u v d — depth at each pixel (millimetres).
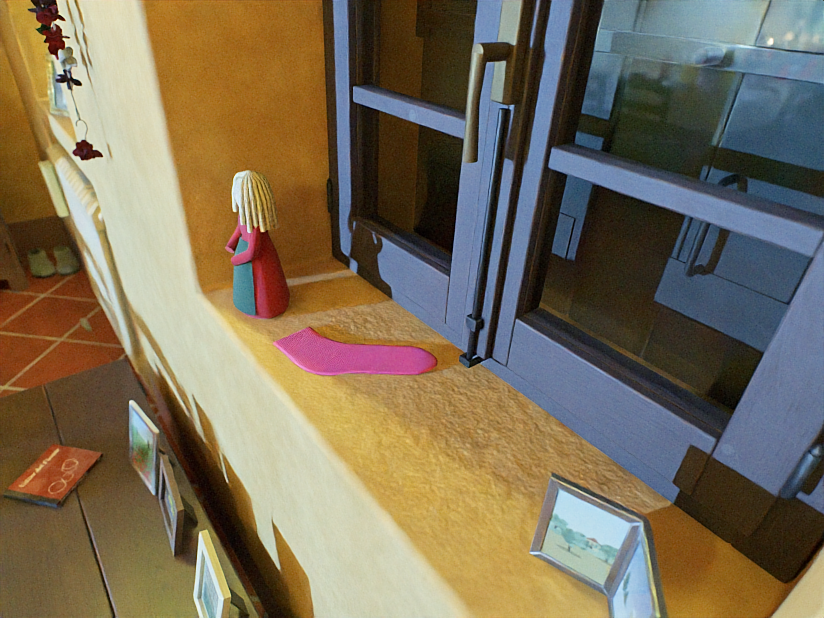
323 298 842
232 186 726
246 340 737
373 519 521
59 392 1353
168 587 942
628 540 408
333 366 691
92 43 874
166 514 1045
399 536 492
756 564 482
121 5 670
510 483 547
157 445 1054
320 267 930
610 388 531
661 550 490
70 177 1691
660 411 493
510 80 481
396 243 765
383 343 746
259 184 697
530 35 466
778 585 464
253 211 702
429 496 529
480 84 467
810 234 361
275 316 787
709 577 469
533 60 476
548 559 469
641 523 393
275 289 767
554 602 443
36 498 1072
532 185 531
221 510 1363
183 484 1130
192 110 709
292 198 865
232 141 762
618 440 543
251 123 767
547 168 519
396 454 573
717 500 474
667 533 505
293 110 798
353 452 573
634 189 452
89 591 929
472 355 669
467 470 559
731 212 397
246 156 785
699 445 471
